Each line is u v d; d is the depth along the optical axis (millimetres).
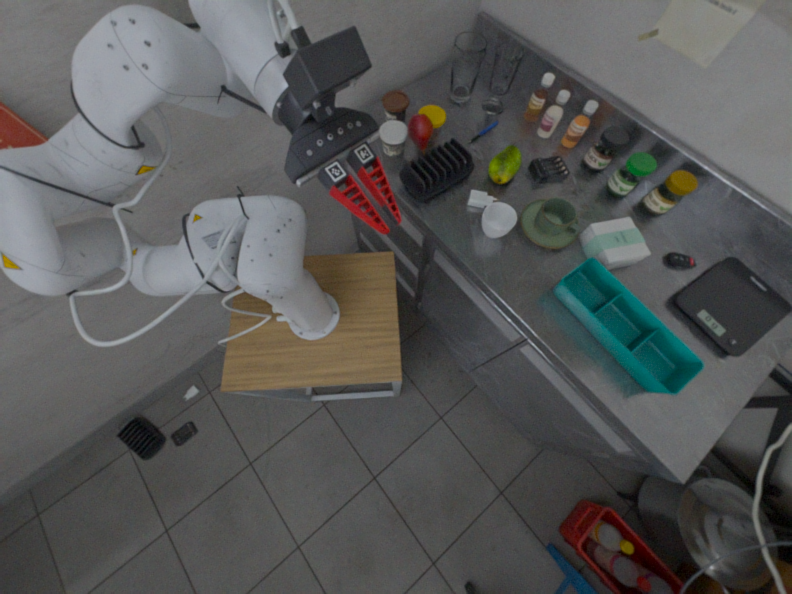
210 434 1368
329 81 255
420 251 903
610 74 777
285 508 1271
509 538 1241
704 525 974
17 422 984
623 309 672
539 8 813
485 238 751
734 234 742
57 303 776
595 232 694
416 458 1341
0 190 336
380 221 368
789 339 667
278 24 281
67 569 1194
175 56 279
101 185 401
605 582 1136
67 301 789
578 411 727
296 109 317
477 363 1121
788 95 578
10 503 1269
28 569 1193
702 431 600
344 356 700
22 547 1217
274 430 1376
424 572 1202
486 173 823
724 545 955
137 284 473
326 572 1197
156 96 293
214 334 1326
